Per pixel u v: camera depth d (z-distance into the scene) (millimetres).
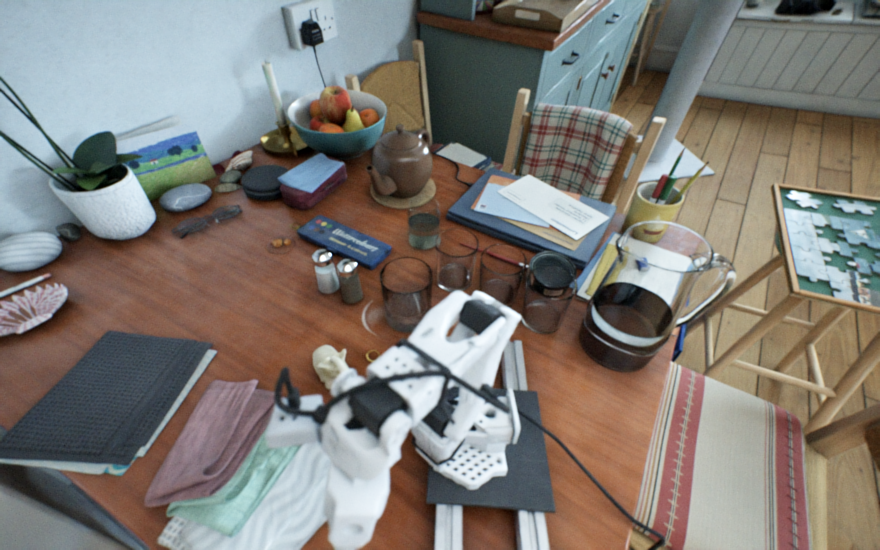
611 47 2155
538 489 503
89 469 553
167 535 488
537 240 845
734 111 2985
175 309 731
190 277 784
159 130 891
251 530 483
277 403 326
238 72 1039
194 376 639
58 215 856
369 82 1339
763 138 2726
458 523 483
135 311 727
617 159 1169
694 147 2662
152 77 897
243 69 1047
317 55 1216
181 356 650
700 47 2120
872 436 800
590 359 674
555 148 1244
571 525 513
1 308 729
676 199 832
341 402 316
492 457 511
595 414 610
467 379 413
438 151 1513
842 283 963
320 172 957
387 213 935
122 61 850
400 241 868
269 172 986
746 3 2925
